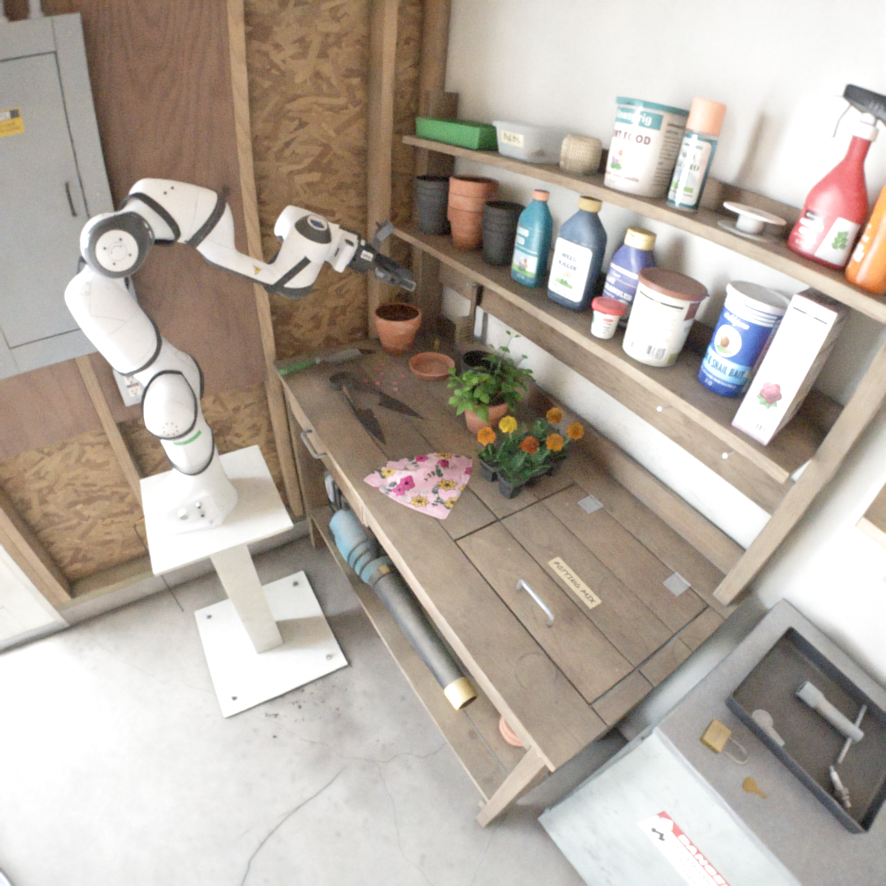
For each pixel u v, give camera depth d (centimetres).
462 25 106.3
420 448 116.9
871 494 66.5
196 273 116.3
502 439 111.9
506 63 100.2
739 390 72.2
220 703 141.7
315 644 162.8
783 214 63.5
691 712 67.3
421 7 110.2
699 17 62.2
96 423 122.2
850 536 71.2
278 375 139.0
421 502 103.1
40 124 69.8
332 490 160.5
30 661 139.8
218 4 80.7
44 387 107.7
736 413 70.0
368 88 118.1
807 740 62.7
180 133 94.0
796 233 56.1
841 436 60.9
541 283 100.7
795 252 57.1
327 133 120.5
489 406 118.4
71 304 71.0
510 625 82.3
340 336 164.3
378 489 104.9
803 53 52.5
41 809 105.1
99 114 81.6
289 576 183.4
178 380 89.0
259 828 115.7
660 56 70.9
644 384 76.7
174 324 120.6
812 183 59.8
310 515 182.9
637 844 80.1
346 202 136.5
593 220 83.0
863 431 61.9
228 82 92.8
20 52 59.9
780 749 59.6
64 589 145.2
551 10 84.2
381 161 125.9
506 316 129.4
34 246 82.1
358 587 158.1
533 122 101.0
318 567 189.7
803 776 56.8
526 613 84.6
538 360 128.5
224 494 110.8
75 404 115.5
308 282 100.7
